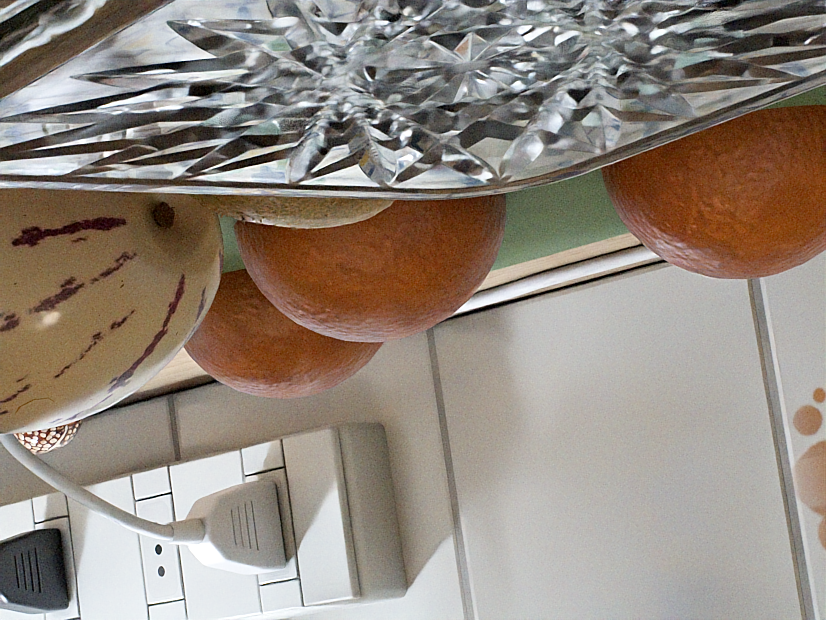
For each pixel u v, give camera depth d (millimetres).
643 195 576
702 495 802
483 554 865
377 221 576
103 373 443
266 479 897
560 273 796
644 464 818
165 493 935
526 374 854
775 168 560
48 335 433
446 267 587
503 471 860
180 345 455
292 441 889
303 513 884
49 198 429
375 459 890
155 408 984
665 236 580
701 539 802
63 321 432
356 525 875
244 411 949
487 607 863
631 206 583
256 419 944
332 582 873
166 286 438
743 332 792
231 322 676
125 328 437
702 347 803
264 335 675
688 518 805
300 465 886
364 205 429
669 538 810
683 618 806
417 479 887
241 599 905
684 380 808
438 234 582
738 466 792
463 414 873
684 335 808
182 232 447
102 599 958
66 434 902
